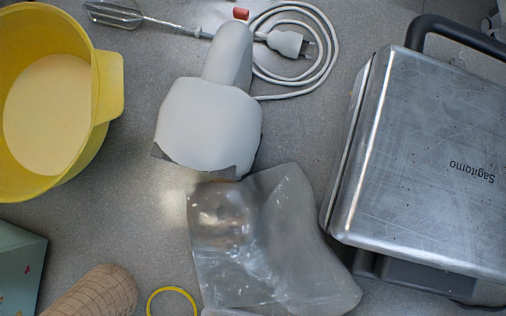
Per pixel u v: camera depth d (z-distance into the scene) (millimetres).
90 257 460
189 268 459
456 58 434
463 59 428
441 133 347
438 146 347
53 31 394
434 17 369
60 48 425
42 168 428
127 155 464
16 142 429
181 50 469
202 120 271
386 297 458
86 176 463
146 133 465
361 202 345
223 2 472
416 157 346
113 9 450
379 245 346
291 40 455
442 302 458
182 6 471
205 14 471
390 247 345
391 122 347
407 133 347
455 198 345
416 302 458
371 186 345
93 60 338
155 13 471
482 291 458
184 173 464
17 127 430
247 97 286
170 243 461
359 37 470
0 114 427
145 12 471
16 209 462
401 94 348
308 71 464
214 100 275
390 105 348
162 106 289
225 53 280
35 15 359
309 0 472
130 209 462
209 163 280
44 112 430
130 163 464
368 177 346
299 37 457
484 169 346
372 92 356
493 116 348
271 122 466
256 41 470
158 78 468
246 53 325
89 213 462
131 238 461
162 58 469
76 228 461
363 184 346
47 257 459
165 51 469
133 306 440
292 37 456
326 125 466
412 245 343
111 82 338
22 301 409
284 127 466
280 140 465
